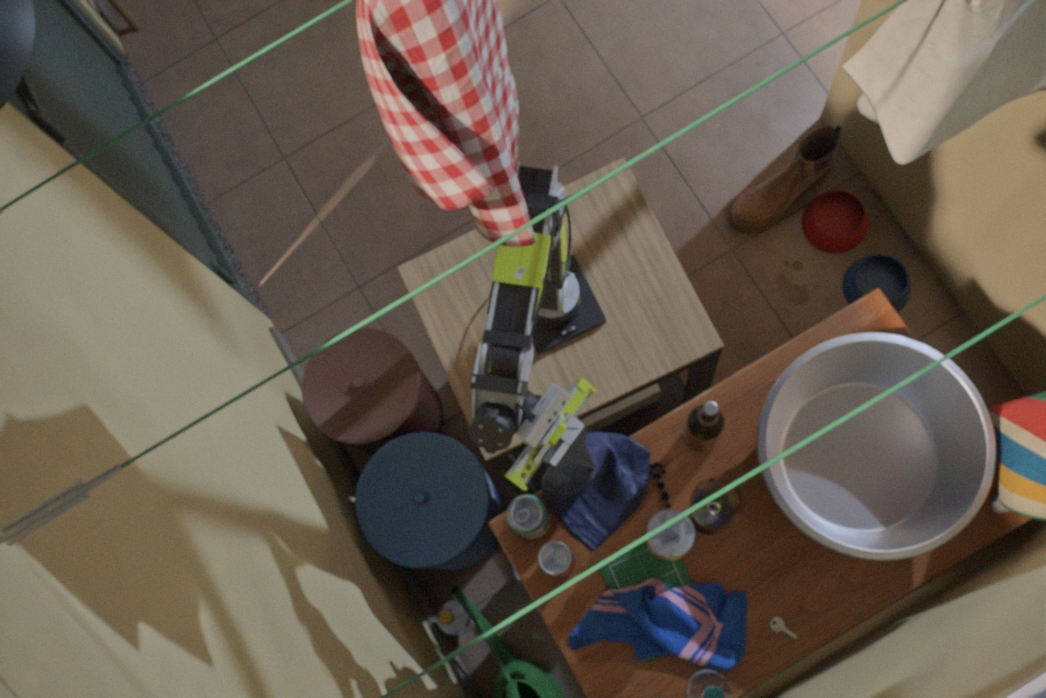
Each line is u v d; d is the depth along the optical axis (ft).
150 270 5.936
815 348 5.200
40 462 3.274
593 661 5.396
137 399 4.482
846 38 8.763
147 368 4.859
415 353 8.575
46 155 5.233
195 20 9.517
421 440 7.055
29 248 4.255
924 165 7.467
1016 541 5.629
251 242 8.960
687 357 5.797
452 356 5.952
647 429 5.631
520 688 7.878
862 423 5.501
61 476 3.361
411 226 8.829
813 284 8.329
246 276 8.895
